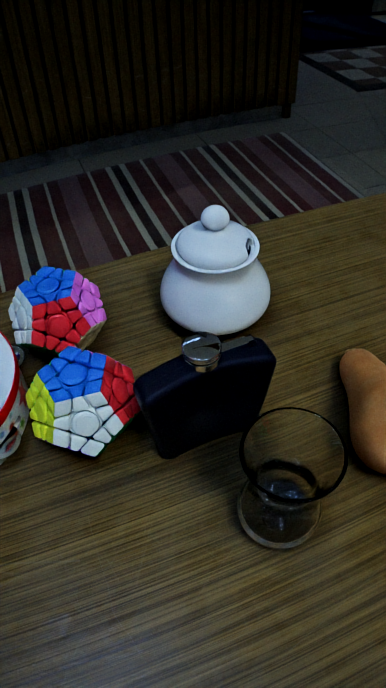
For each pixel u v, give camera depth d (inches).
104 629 11.08
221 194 79.40
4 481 13.84
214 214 14.80
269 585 11.70
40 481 13.83
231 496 13.40
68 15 70.41
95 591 11.71
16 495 13.54
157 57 81.00
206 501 13.32
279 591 11.59
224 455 14.28
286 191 79.62
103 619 11.24
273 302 18.57
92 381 12.81
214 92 89.05
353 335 17.31
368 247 20.76
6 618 11.23
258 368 12.53
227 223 15.07
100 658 10.62
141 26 76.22
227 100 91.18
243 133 95.74
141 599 11.57
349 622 10.98
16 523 12.96
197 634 10.97
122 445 14.60
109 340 17.51
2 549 12.45
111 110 84.30
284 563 12.07
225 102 91.34
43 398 12.84
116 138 90.89
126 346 17.29
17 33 69.43
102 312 16.55
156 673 10.39
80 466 14.15
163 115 88.71
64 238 72.60
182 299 16.04
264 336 17.41
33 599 11.56
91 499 13.44
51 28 71.29
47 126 81.87
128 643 10.85
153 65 81.25
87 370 13.13
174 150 91.30
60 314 15.21
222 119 96.31
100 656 10.65
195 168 85.74
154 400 11.65
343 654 10.49
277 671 10.33
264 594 11.56
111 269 20.21
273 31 84.27
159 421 12.32
